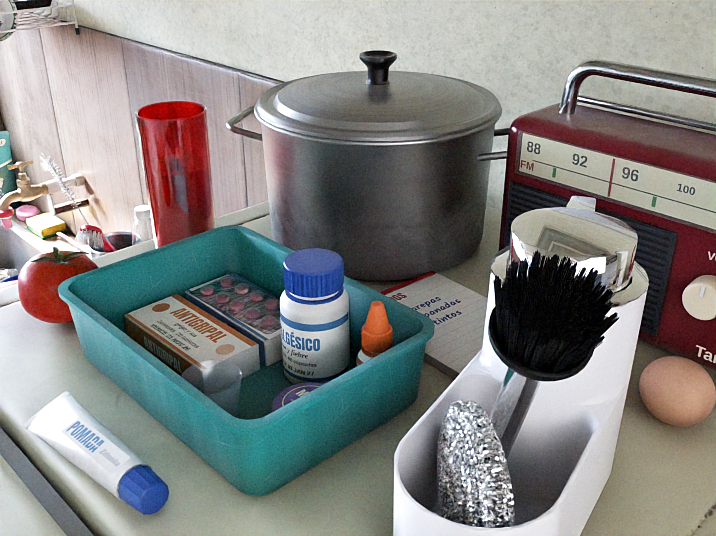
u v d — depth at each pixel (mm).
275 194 687
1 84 1931
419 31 918
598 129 563
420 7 905
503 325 318
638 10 718
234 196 1306
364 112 629
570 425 404
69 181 1718
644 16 715
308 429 442
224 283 614
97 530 446
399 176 623
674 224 524
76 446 460
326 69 1057
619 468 465
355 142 605
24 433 505
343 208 640
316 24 1042
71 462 463
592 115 595
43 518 436
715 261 511
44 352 579
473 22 858
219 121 1267
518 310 308
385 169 619
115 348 504
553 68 803
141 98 1433
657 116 579
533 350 323
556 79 805
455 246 680
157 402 485
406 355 483
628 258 380
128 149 1537
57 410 498
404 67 954
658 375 486
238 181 1283
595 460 385
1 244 1965
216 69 1226
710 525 424
